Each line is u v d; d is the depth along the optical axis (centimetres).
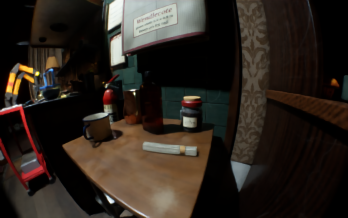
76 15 54.9
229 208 57.0
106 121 33.6
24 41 72.8
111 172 19.5
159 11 34.9
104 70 68.7
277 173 21.0
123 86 66.3
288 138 19.5
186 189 16.0
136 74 59.4
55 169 39.8
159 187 16.6
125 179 18.1
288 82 20.1
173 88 52.4
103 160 23.0
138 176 19.1
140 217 11.9
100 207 63.6
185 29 33.1
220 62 40.1
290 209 10.9
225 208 58.4
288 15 12.8
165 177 18.9
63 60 106.5
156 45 40.8
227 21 32.8
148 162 23.3
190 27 32.0
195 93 48.5
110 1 52.3
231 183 53.0
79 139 32.6
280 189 17.2
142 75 57.9
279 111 25.5
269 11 20.8
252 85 37.3
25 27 63.8
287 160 18.1
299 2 7.5
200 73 45.0
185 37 34.2
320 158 8.2
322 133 8.7
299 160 13.7
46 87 48.6
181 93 51.4
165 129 41.3
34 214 31.8
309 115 12.5
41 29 46.8
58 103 41.7
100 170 19.6
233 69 38.2
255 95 37.8
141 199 14.2
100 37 63.1
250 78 36.9
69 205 56.0
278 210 14.5
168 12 33.7
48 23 45.6
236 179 51.0
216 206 61.1
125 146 29.8
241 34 33.0
